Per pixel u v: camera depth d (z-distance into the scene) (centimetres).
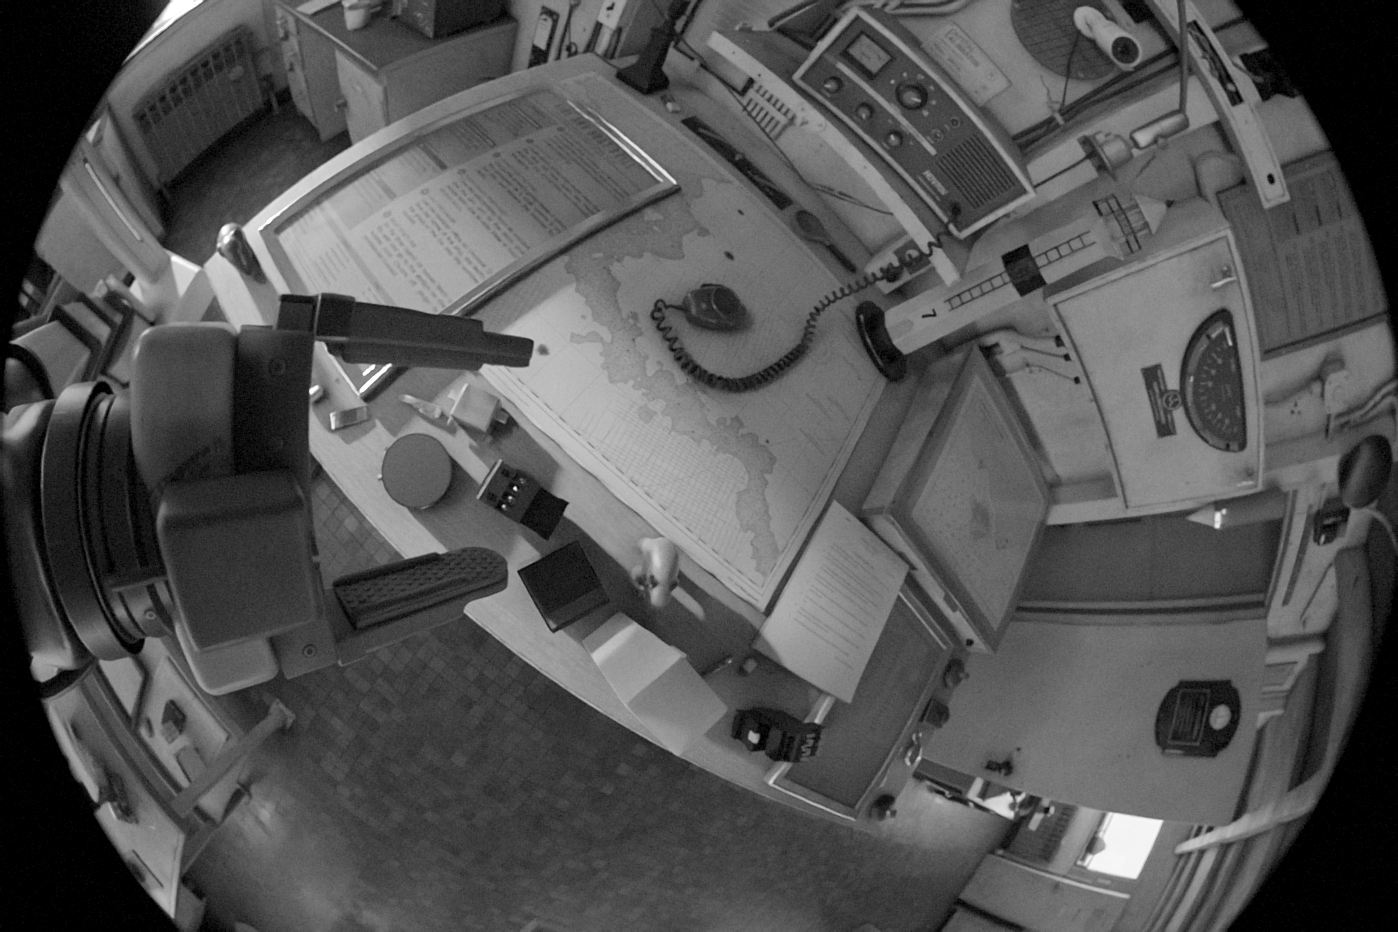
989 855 240.7
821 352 73.2
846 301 79.4
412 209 44.7
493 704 120.6
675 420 58.3
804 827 163.3
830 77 37.9
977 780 122.5
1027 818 142.5
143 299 24.4
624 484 53.7
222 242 24.4
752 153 77.5
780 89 41.4
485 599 44.2
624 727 139.0
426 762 103.8
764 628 58.8
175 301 30.3
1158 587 102.6
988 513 76.8
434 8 48.7
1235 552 71.1
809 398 69.9
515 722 122.4
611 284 57.4
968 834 229.3
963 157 39.8
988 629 75.9
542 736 125.3
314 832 69.4
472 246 48.4
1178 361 39.6
